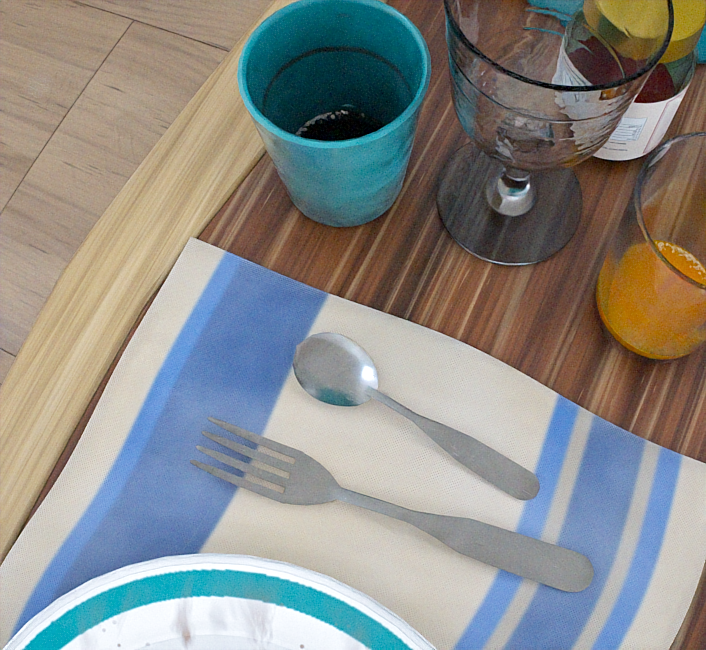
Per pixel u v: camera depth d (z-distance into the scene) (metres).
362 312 0.438
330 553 0.401
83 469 0.415
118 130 1.359
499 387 0.423
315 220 0.453
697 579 0.388
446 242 0.452
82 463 0.416
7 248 1.297
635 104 0.405
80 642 0.370
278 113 0.428
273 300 0.441
